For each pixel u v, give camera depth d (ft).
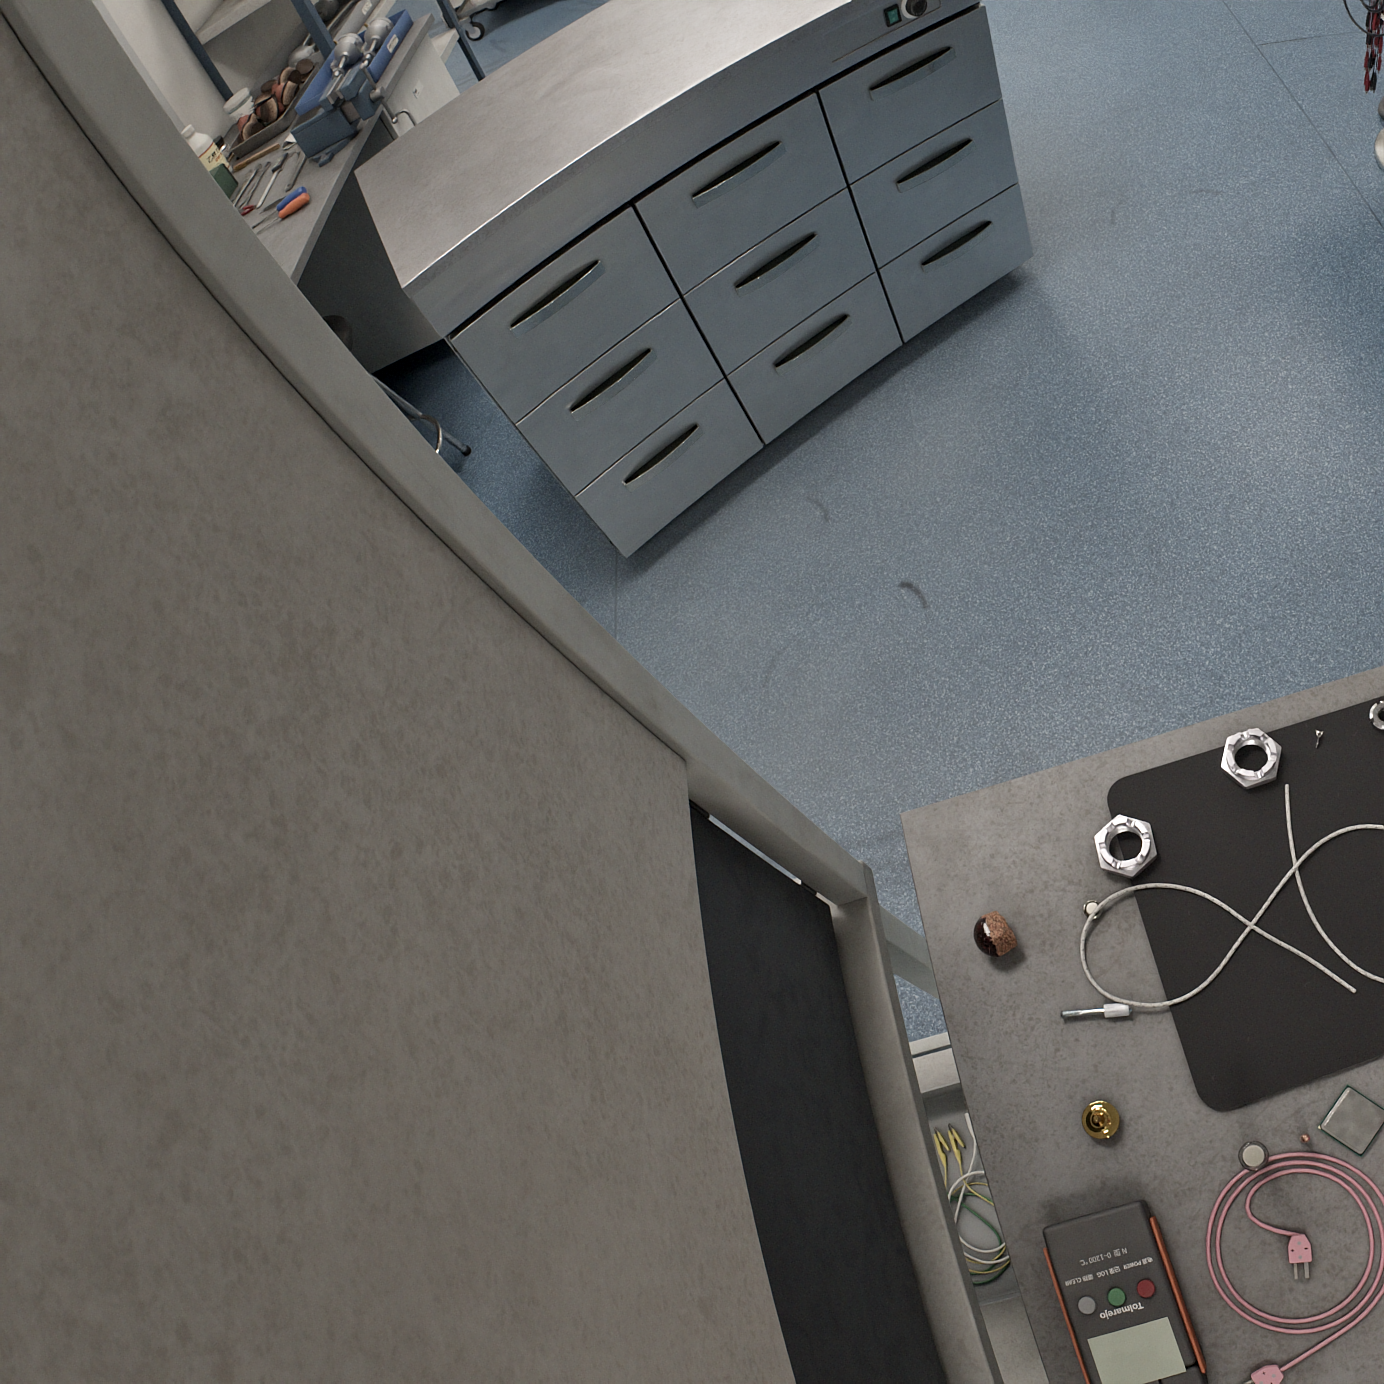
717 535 6.596
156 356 0.552
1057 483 6.778
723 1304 1.143
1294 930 2.551
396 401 6.088
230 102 5.193
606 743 1.397
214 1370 0.370
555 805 1.192
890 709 6.001
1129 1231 2.129
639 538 6.218
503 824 1.050
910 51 5.396
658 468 5.918
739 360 6.003
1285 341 7.403
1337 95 9.034
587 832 1.262
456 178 4.234
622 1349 0.880
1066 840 2.667
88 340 0.464
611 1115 1.077
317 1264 0.520
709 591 6.384
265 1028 0.565
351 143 4.896
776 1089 1.787
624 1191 1.034
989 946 2.439
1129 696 6.059
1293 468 6.847
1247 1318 2.113
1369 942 2.537
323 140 4.764
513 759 1.113
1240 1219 2.232
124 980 0.429
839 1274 1.713
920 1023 5.151
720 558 6.507
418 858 0.859
